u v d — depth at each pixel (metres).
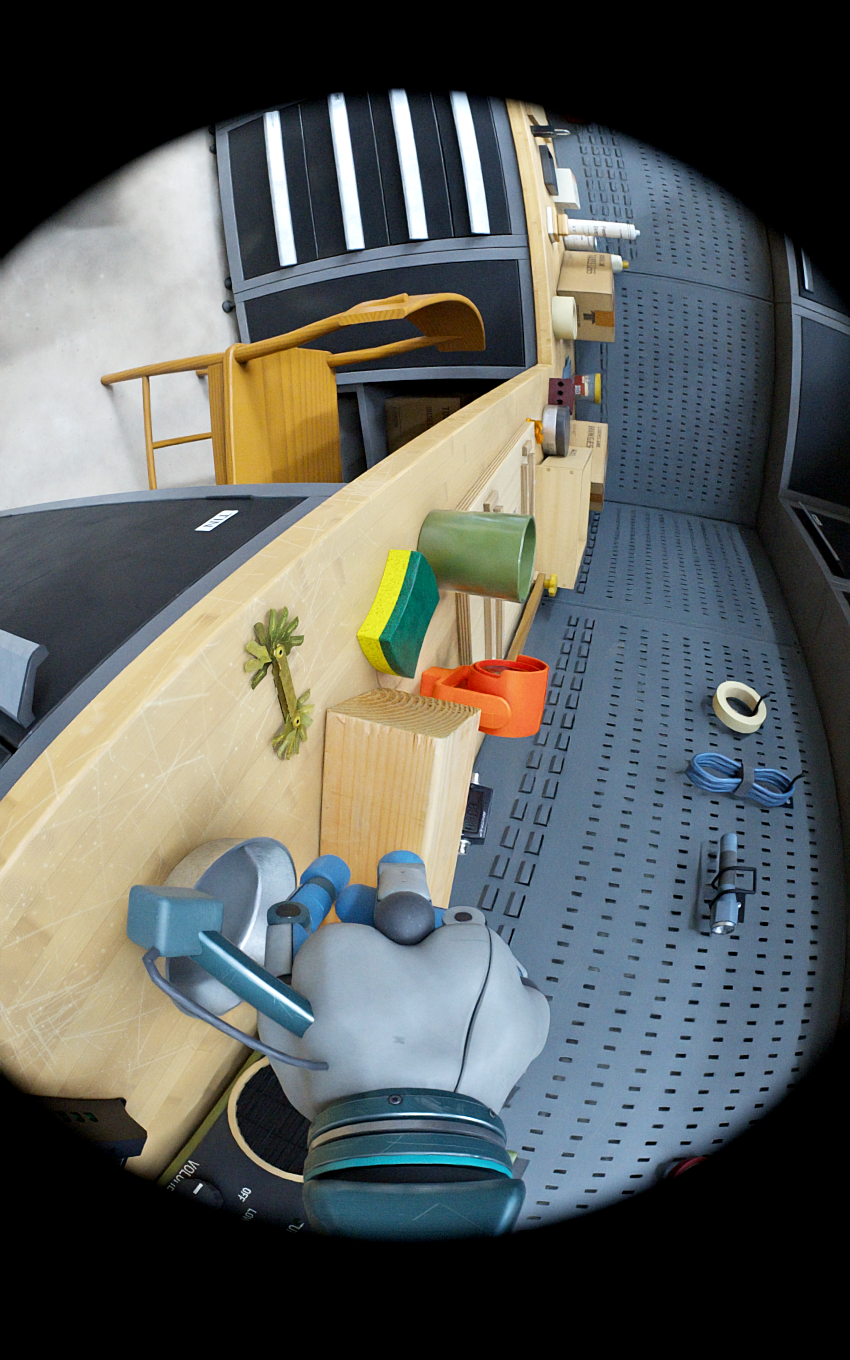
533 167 0.653
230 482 0.870
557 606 1.158
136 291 0.885
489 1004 0.131
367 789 0.341
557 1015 0.496
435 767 0.317
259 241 0.990
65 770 0.171
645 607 1.123
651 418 1.385
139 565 0.349
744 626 1.029
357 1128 0.090
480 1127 0.092
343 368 1.192
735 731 0.799
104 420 0.964
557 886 0.640
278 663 0.278
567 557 0.973
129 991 0.194
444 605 0.547
